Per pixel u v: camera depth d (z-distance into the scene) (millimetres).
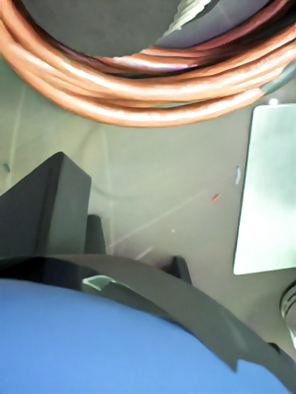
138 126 241
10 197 68
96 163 299
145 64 246
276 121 298
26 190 66
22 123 279
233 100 241
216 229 338
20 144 285
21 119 277
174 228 332
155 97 233
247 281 368
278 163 314
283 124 300
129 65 246
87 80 224
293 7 265
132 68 247
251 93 240
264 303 383
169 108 242
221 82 235
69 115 280
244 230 339
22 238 59
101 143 292
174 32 264
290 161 315
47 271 53
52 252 55
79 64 224
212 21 264
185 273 337
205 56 254
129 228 327
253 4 262
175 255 345
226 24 265
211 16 262
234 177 318
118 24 191
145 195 316
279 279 372
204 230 337
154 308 310
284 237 347
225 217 334
